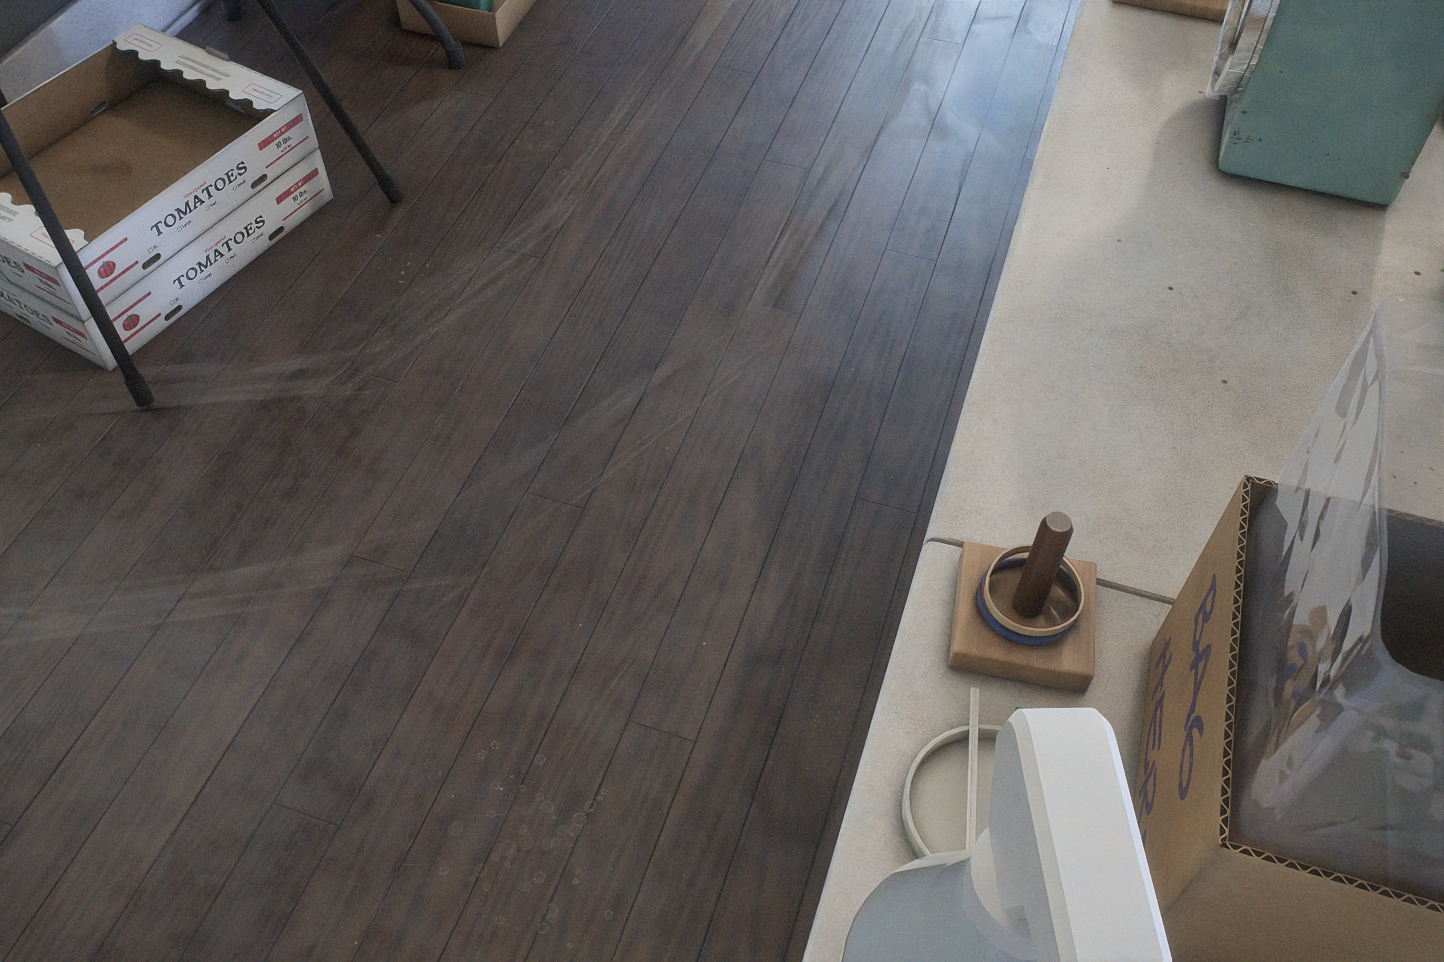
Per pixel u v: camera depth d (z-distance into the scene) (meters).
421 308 1.841
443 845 1.327
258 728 1.410
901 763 0.595
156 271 1.747
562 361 1.777
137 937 1.262
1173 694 0.551
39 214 1.542
